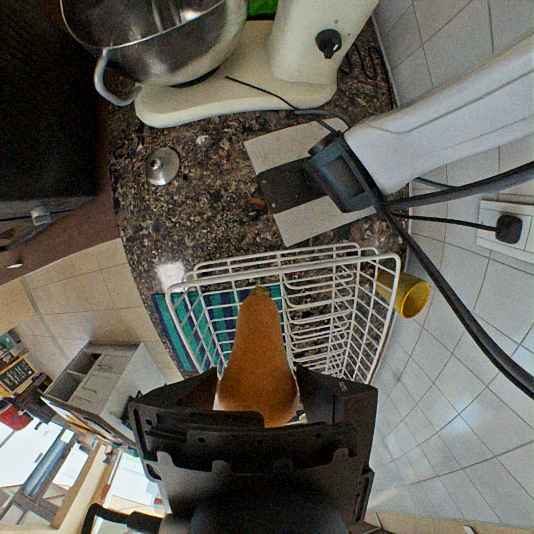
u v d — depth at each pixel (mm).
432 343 275
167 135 222
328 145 122
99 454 1170
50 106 75
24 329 1241
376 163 108
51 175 113
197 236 294
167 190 259
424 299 273
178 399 65
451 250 222
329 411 72
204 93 177
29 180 82
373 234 323
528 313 80
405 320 371
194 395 81
